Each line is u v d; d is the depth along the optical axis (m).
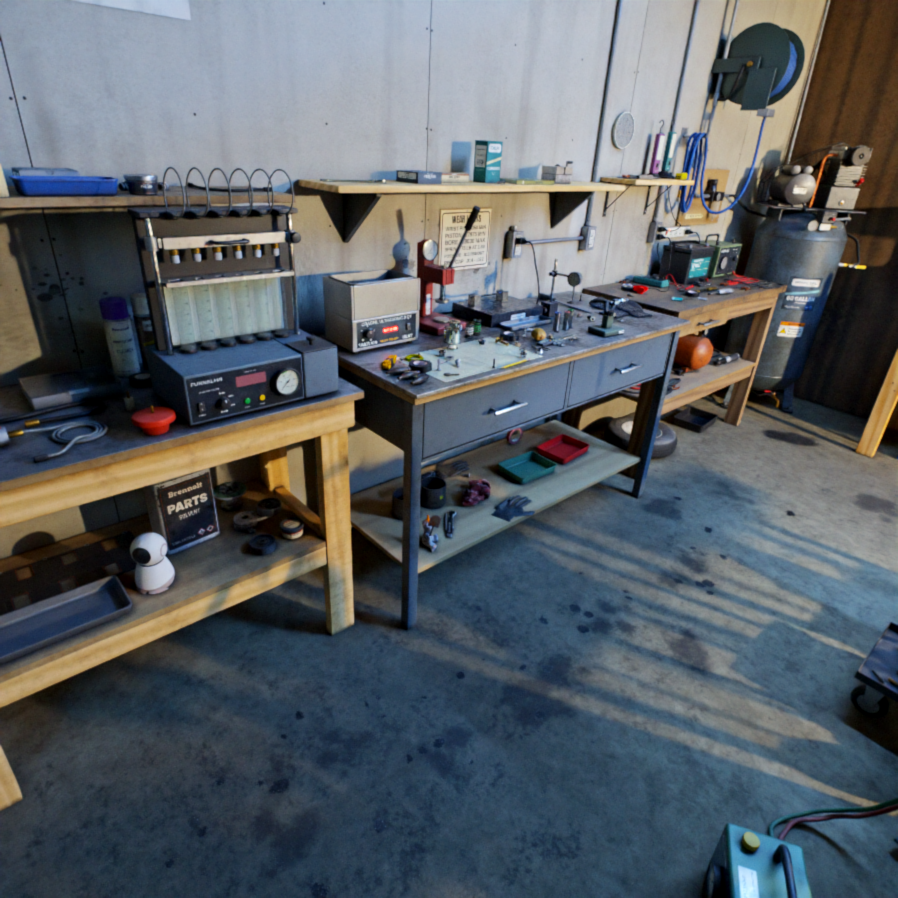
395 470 2.636
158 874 1.360
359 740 1.689
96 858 1.383
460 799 1.553
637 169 2.977
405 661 1.954
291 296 1.646
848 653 2.091
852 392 4.060
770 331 3.745
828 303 4.024
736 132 3.463
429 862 1.413
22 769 1.562
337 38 1.780
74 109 1.436
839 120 3.711
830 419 4.006
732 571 2.472
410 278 1.954
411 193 2.154
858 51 3.553
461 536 2.218
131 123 1.522
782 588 2.391
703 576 2.432
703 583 2.392
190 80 1.572
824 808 1.522
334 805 1.521
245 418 1.452
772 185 3.629
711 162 3.405
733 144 3.490
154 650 1.939
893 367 3.305
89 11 1.388
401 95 1.986
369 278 2.020
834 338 4.054
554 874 1.404
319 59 1.769
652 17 2.640
